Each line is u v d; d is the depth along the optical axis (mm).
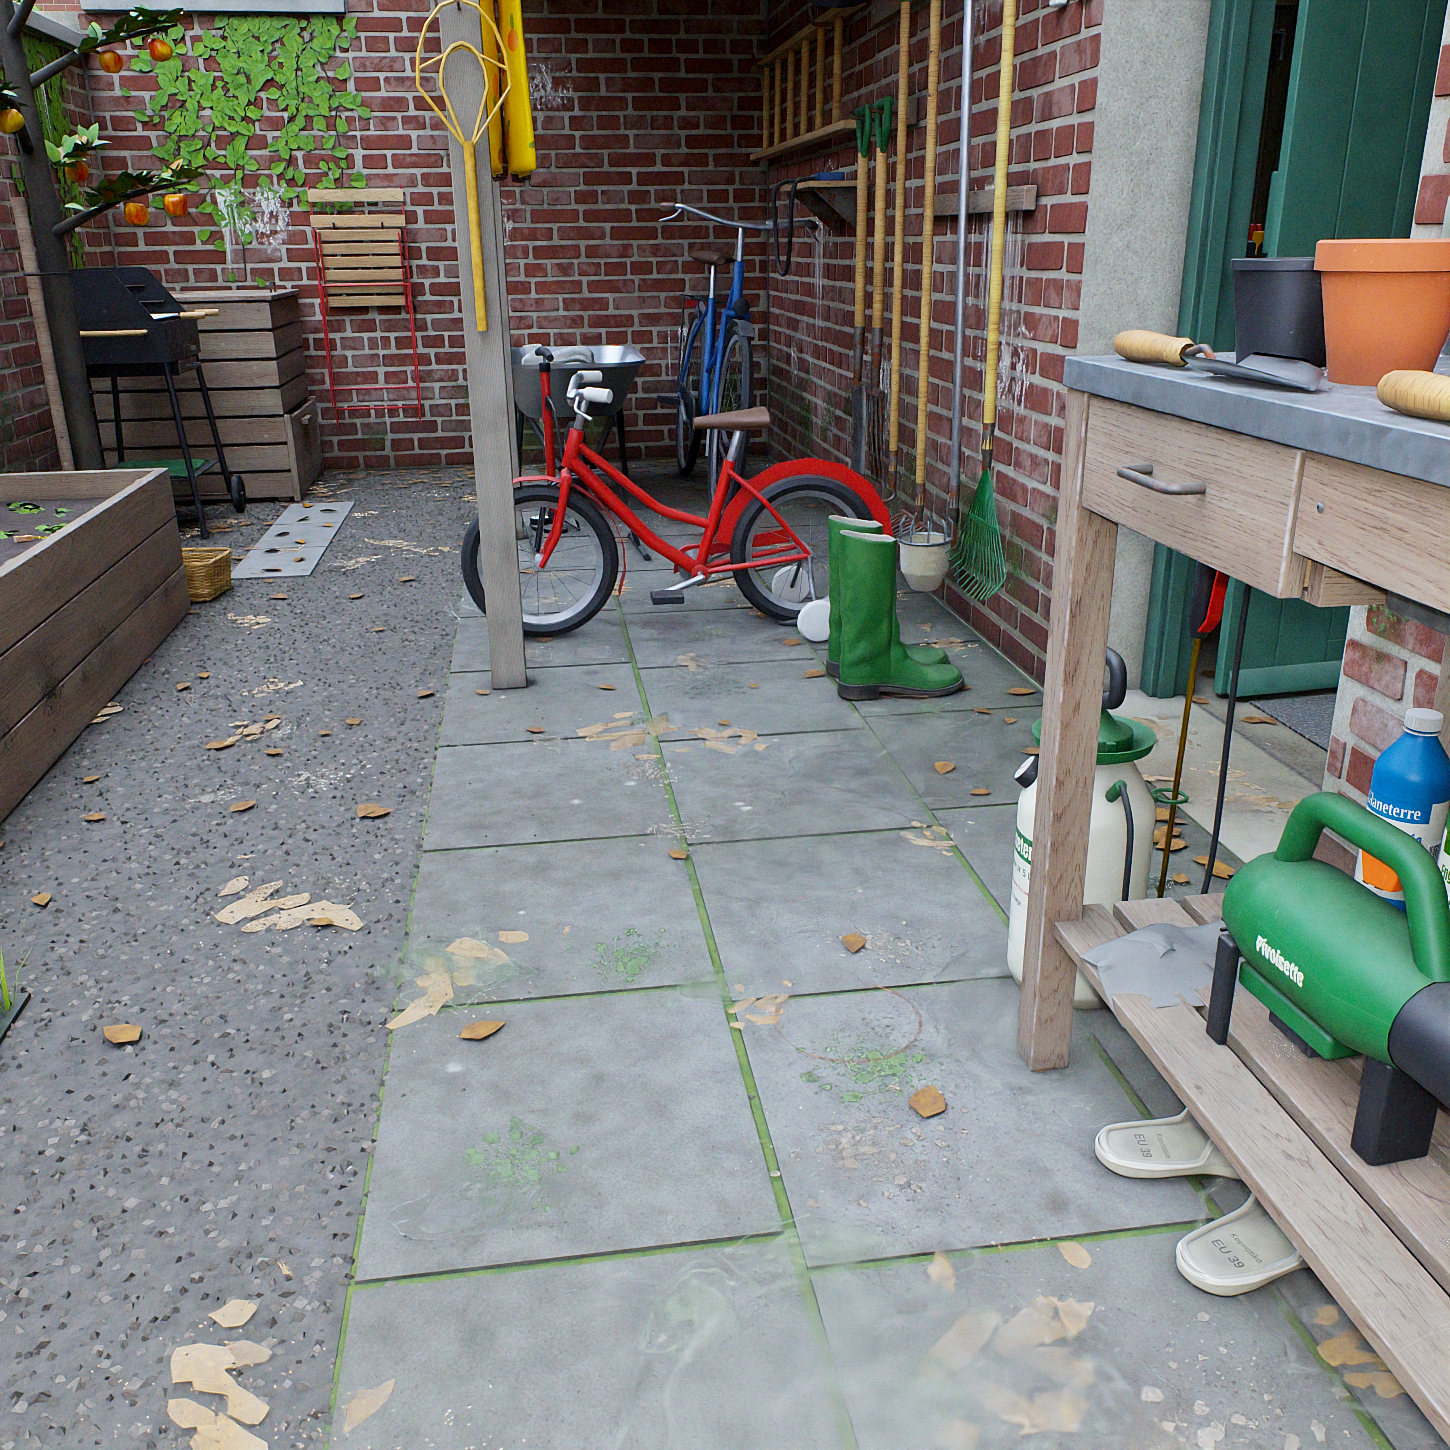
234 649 3369
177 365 4534
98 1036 1724
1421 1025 1043
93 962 1903
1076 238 2656
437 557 4327
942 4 3366
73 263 4998
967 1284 1293
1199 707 2857
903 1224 1374
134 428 5099
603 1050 1675
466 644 3376
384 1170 1463
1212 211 2559
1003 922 1983
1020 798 1739
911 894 2063
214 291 5488
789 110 4956
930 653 3080
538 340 5900
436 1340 1235
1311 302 1183
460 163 2638
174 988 1832
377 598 3836
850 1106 1561
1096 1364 1200
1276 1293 1276
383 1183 1443
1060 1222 1374
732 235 5869
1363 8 2443
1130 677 2960
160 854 2238
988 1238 1353
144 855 2235
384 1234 1368
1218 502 1093
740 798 2423
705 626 3503
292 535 4644
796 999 1780
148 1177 1462
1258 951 1215
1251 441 1037
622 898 2061
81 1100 1595
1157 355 1235
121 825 2352
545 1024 1732
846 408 4643
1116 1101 1563
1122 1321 1247
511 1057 1663
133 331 4331
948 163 3398
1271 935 1194
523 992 1807
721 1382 1186
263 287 5657
